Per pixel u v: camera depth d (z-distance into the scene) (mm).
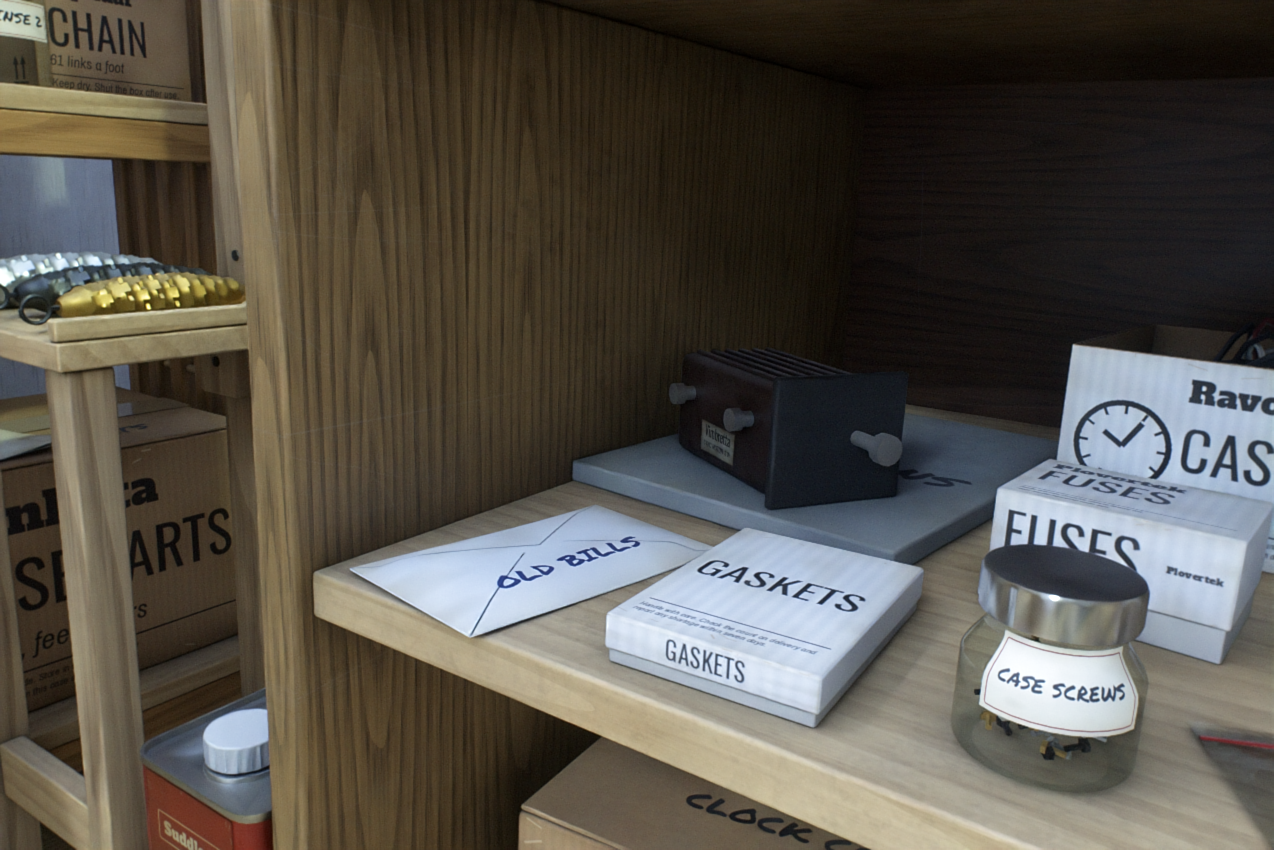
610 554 457
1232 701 360
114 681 582
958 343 852
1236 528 389
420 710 517
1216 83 716
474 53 474
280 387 417
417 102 450
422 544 481
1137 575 308
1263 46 568
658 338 649
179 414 910
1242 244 723
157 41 842
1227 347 540
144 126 739
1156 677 376
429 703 522
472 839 572
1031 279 810
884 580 406
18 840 705
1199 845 278
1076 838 279
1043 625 292
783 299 792
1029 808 291
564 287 559
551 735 621
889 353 889
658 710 342
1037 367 819
